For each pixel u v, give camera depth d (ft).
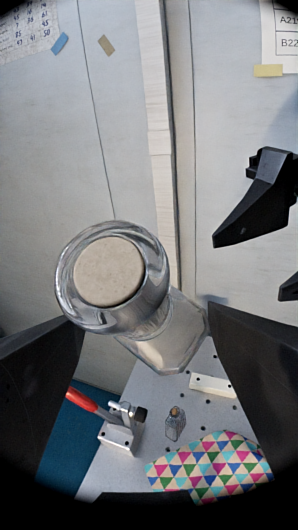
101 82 1.388
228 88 1.196
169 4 1.057
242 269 1.758
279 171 0.487
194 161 1.467
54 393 0.216
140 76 1.304
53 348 0.221
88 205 1.925
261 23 0.975
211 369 1.550
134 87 1.347
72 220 2.071
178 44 1.156
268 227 0.552
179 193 1.609
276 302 1.809
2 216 2.378
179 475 1.038
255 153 1.324
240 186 1.451
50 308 3.019
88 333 3.023
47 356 0.210
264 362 0.183
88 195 1.872
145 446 1.186
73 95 1.486
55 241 2.293
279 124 1.203
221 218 1.603
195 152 1.440
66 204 1.998
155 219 1.782
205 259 1.821
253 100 1.187
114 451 1.173
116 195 1.785
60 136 1.677
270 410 0.173
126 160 1.611
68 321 0.255
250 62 1.097
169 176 1.475
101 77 1.372
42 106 1.595
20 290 3.053
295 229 1.469
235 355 0.231
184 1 1.029
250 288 1.823
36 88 1.536
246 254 1.682
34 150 1.816
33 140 1.770
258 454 1.008
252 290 1.826
